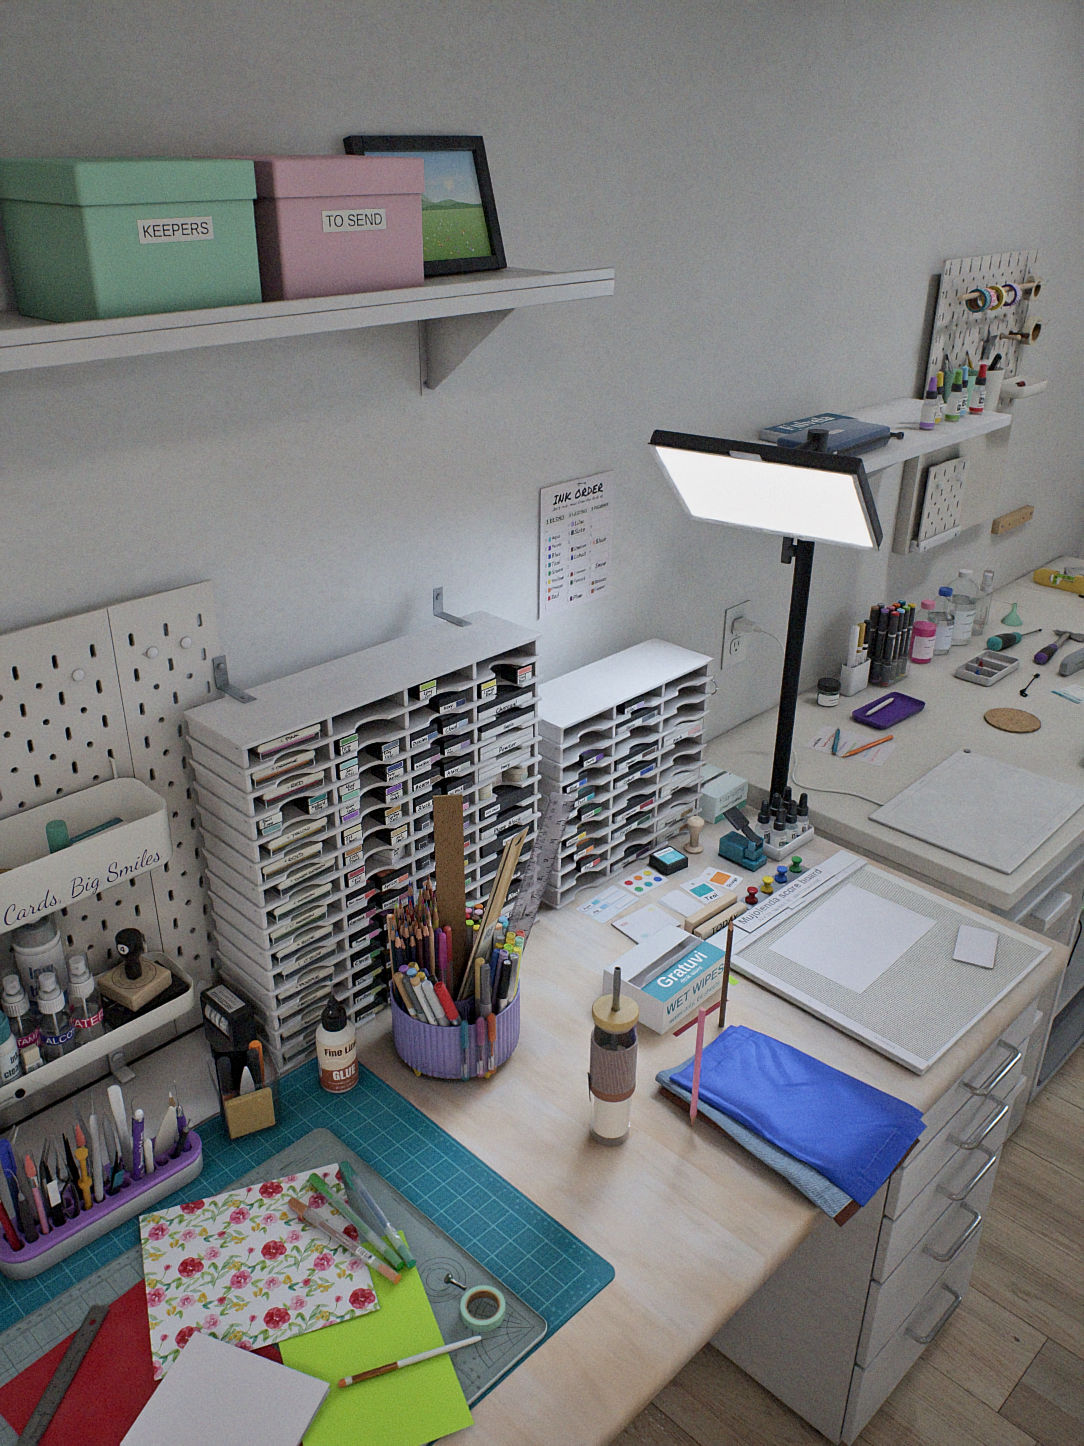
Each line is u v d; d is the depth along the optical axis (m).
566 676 1.726
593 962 1.606
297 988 1.390
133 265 0.973
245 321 1.039
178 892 1.395
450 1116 1.354
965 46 2.044
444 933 1.381
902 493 2.387
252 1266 1.164
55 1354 1.079
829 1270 1.643
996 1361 1.906
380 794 1.398
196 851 1.425
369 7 1.234
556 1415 1.041
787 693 1.867
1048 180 2.413
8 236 1.023
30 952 1.216
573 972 1.586
